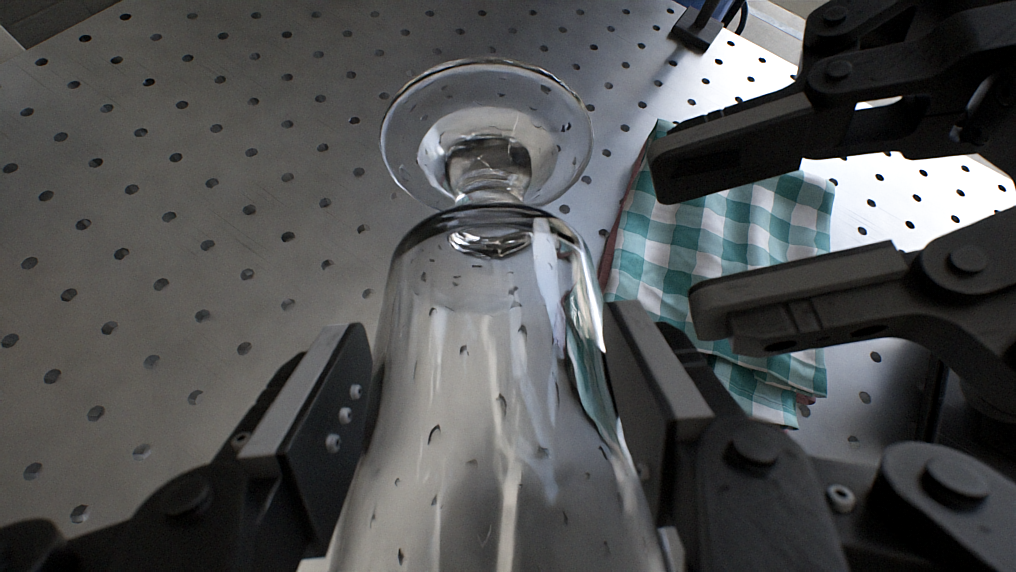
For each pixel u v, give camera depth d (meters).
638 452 0.075
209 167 0.456
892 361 0.462
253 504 0.054
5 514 0.318
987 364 0.076
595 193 0.504
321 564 0.329
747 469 0.050
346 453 0.079
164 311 0.391
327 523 0.069
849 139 0.114
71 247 0.404
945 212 0.561
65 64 0.486
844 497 0.050
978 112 0.100
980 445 0.396
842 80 0.101
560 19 0.623
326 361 0.078
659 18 0.652
